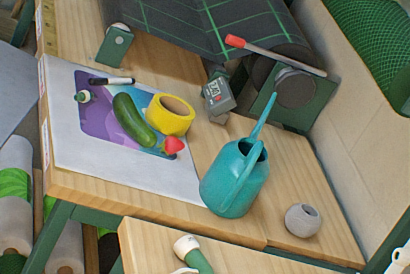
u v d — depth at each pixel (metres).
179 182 1.875
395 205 2.045
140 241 1.610
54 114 1.870
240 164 1.812
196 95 2.259
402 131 2.104
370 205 2.134
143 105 2.072
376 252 1.951
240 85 2.900
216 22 2.417
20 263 2.332
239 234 1.820
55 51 2.104
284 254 1.894
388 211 2.063
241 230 1.835
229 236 1.816
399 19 1.866
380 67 1.803
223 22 2.407
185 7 2.462
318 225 1.927
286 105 2.244
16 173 2.647
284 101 2.237
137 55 2.294
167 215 1.759
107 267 2.567
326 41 2.554
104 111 1.966
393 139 2.127
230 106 2.143
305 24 2.699
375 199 2.123
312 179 2.199
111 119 1.951
